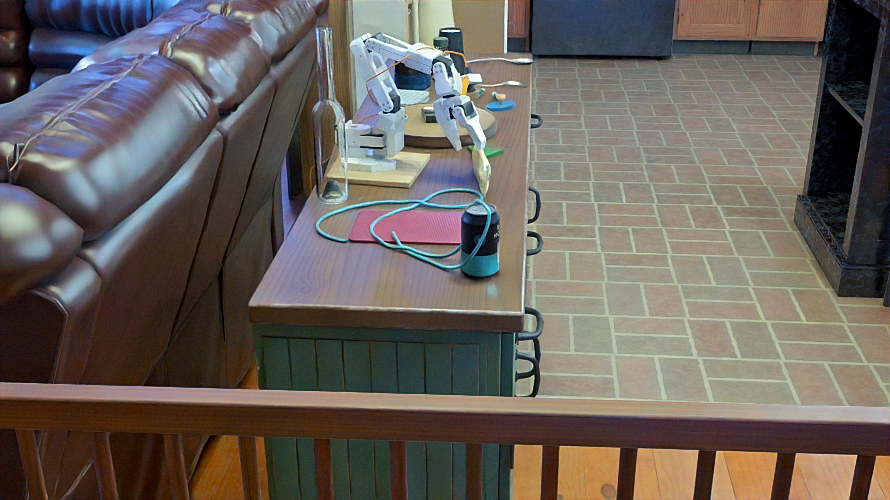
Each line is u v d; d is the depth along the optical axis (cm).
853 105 316.6
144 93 153.5
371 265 158.0
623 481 95.0
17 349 122.5
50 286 120.0
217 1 213.1
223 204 200.5
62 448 138.6
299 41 230.6
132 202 137.9
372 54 187.8
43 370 123.4
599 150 442.1
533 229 363.2
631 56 596.6
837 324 297.8
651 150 441.7
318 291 149.9
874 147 295.1
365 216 174.9
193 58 178.7
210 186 180.5
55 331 121.0
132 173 139.1
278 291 149.9
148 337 172.0
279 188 288.4
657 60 587.6
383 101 188.3
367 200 183.0
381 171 193.4
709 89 530.5
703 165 423.8
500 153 205.6
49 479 137.2
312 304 146.1
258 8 214.8
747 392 264.6
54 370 123.3
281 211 293.5
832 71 338.4
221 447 243.7
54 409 94.7
